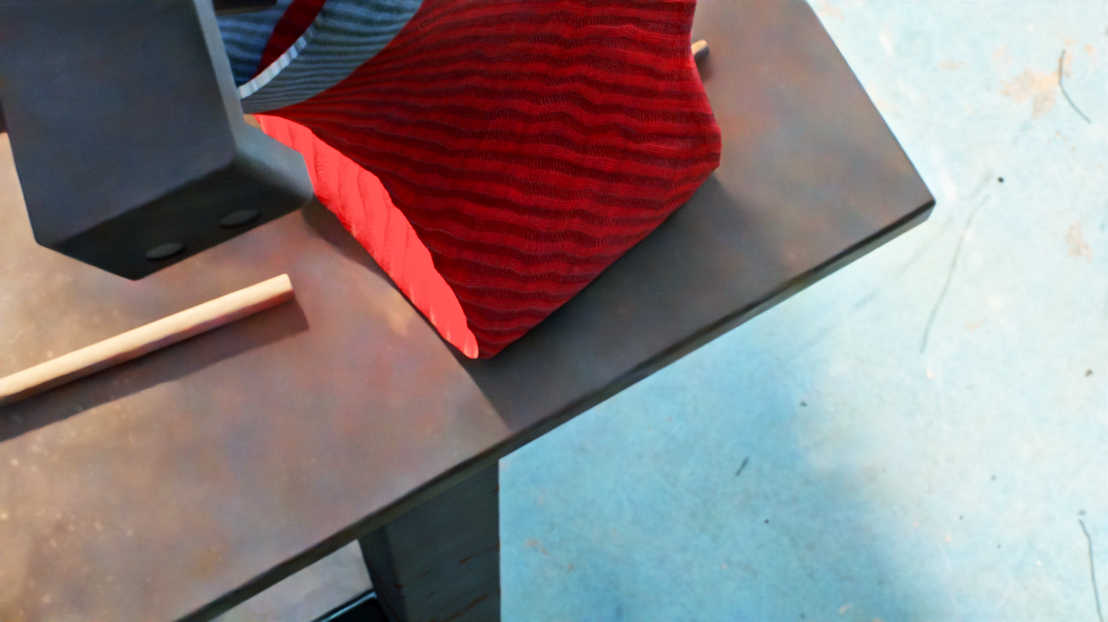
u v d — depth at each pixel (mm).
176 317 482
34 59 271
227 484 478
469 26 404
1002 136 1405
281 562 474
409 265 487
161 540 475
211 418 482
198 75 263
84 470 479
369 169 430
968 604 1331
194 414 482
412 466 480
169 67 265
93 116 267
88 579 473
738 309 490
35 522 476
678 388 1362
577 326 488
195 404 483
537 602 1328
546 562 1334
